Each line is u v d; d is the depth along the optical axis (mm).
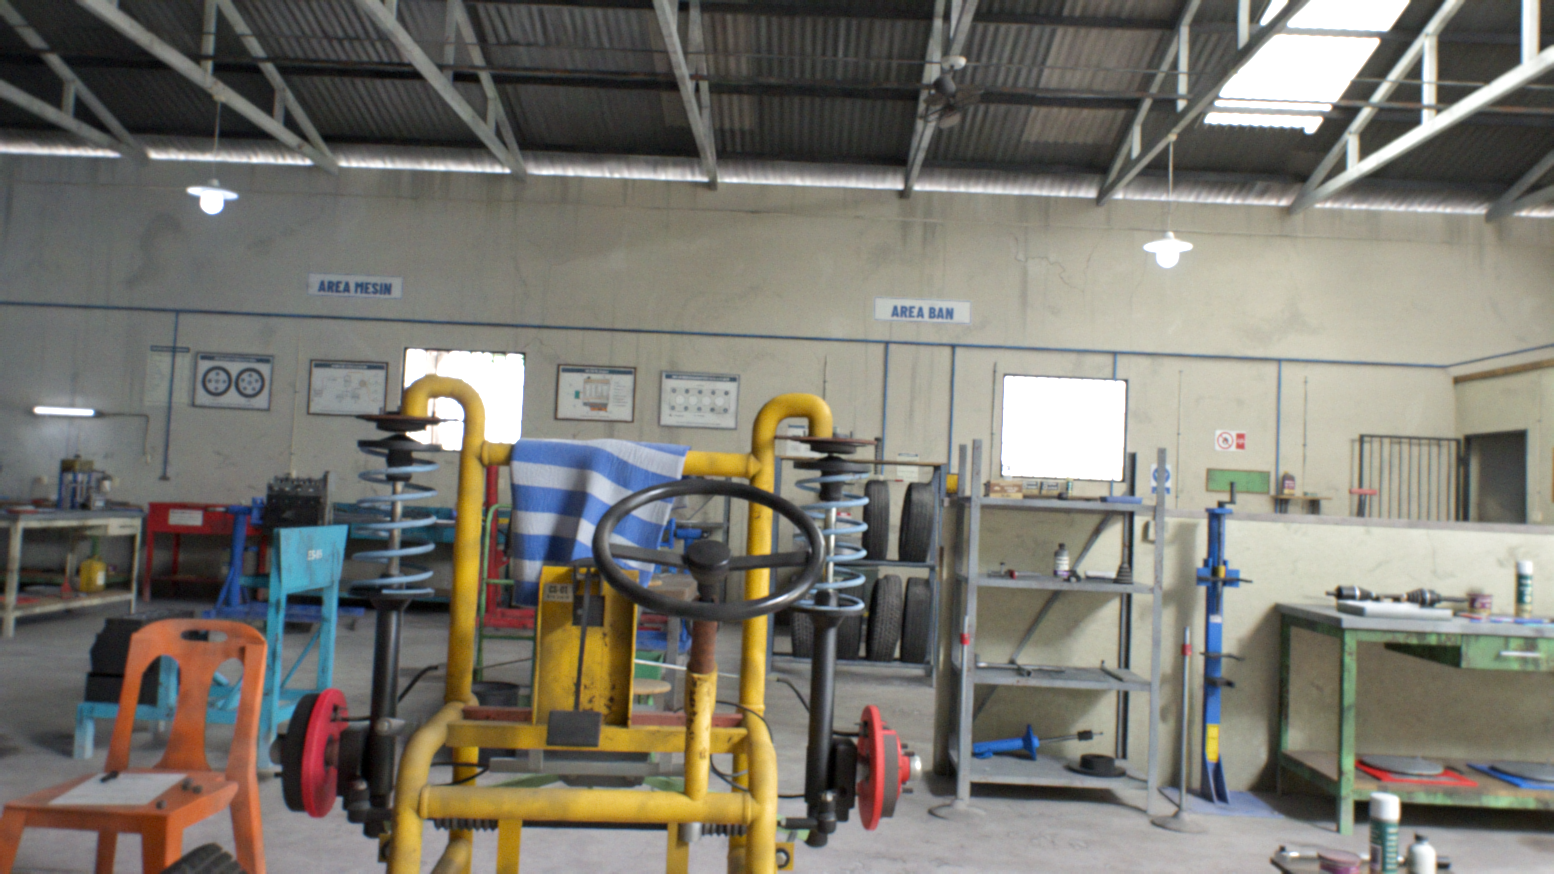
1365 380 11482
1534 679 5413
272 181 11749
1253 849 4458
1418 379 11475
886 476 11498
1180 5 9145
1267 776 5406
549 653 2131
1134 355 11528
